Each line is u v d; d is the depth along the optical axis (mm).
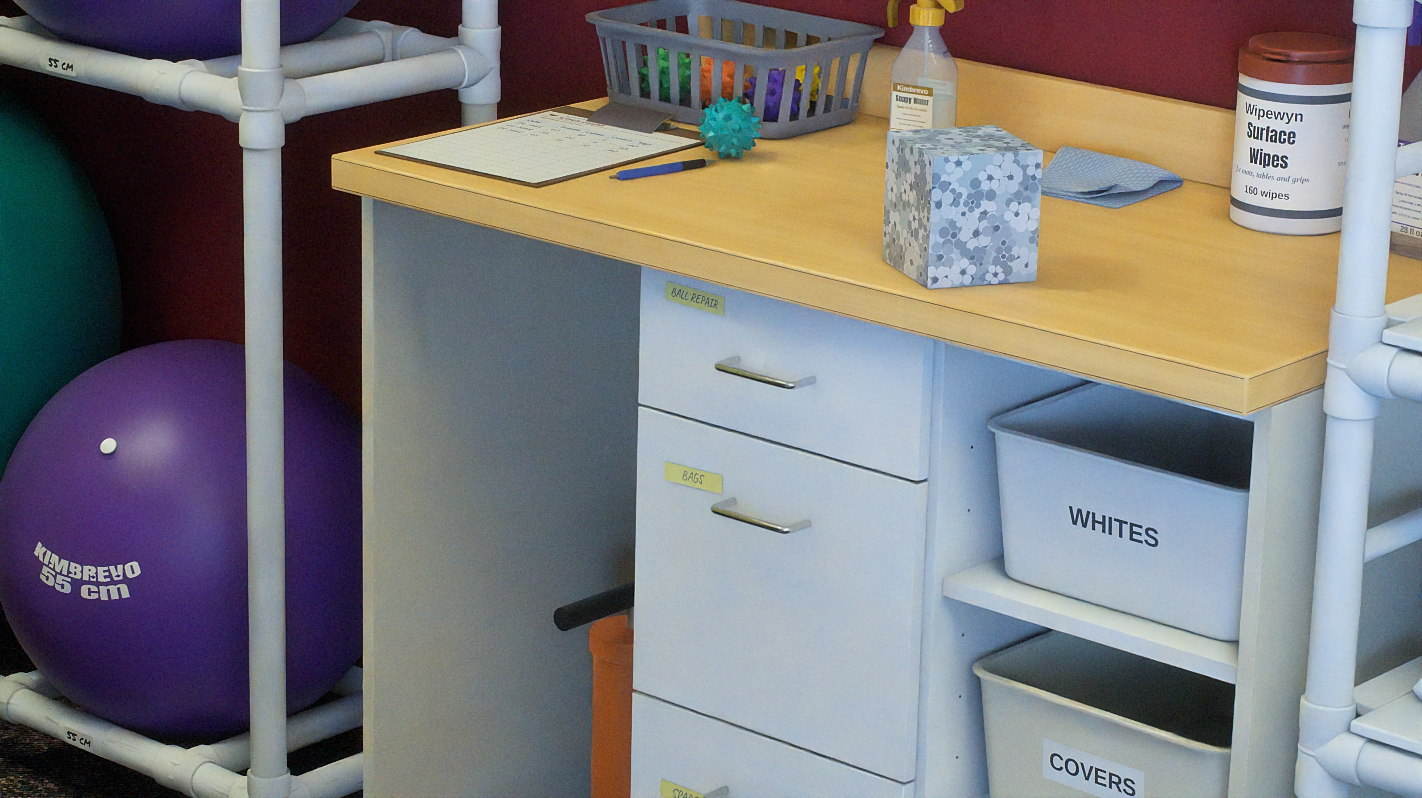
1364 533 3210
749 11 4189
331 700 4834
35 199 4724
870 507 3510
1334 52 3601
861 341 3475
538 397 4183
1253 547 3249
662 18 4203
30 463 4361
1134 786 3446
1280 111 3608
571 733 4354
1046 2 3967
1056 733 3496
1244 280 3470
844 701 3583
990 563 3555
